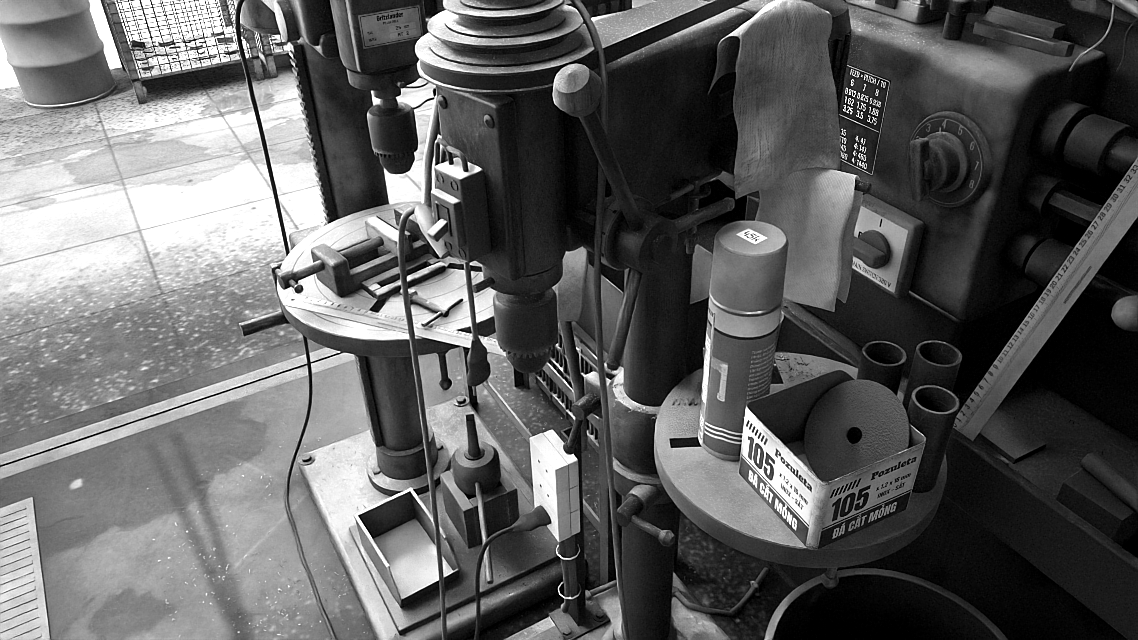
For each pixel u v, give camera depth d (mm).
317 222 2575
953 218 909
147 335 2129
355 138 1240
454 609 1400
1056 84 816
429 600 1402
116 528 1625
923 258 961
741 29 705
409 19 960
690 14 705
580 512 1266
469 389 1834
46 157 3013
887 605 1051
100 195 2761
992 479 867
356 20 932
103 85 3463
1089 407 1011
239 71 3680
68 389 1966
